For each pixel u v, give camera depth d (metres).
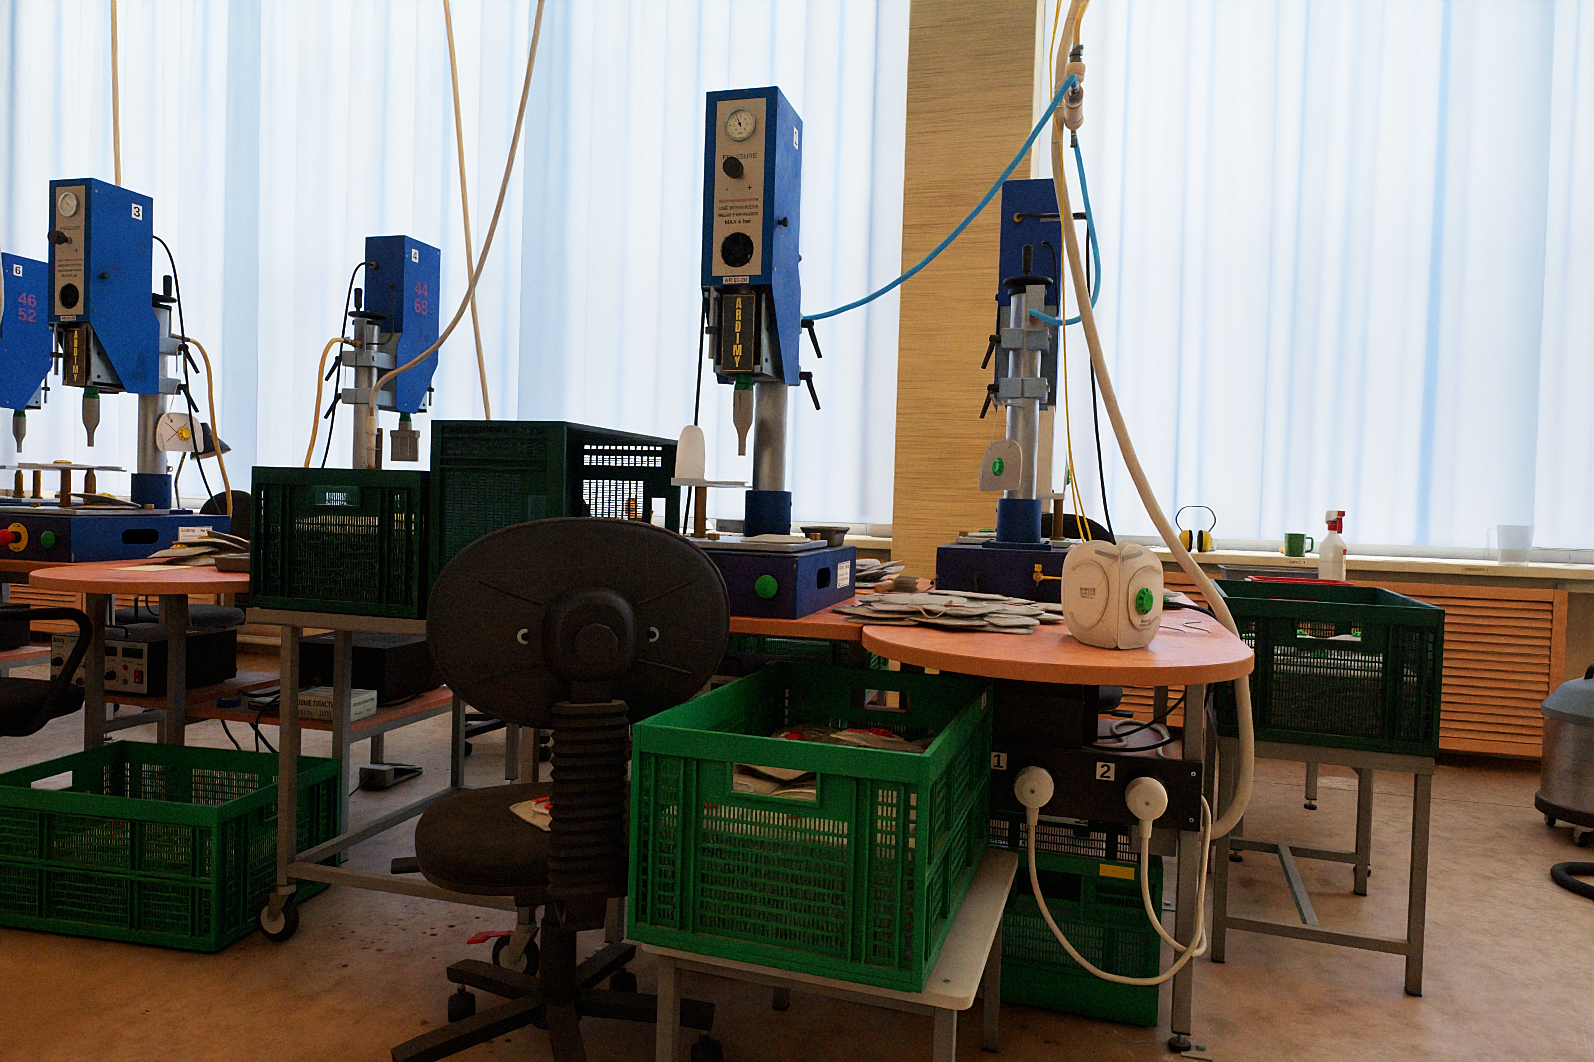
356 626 2.036
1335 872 2.718
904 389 4.107
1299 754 2.092
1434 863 2.813
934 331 4.070
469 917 2.264
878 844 1.268
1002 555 2.227
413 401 3.135
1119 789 1.794
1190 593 4.105
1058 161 2.093
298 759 2.431
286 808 2.093
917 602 1.748
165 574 2.230
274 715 2.586
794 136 1.991
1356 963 2.169
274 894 2.099
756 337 1.965
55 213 2.612
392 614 2.023
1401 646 2.024
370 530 2.046
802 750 1.290
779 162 1.902
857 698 1.936
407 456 3.206
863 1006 1.920
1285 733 2.095
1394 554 4.326
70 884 2.107
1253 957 2.183
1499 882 2.681
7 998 1.853
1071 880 2.468
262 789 2.161
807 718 1.906
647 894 1.372
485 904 1.971
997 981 1.765
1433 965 2.171
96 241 2.596
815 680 1.899
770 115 1.879
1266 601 2.103
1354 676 2.060
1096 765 1.803
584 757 1.397
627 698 1.462
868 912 1.275
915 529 4.104
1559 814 3.011
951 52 4.033
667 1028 1.414
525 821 1.628
